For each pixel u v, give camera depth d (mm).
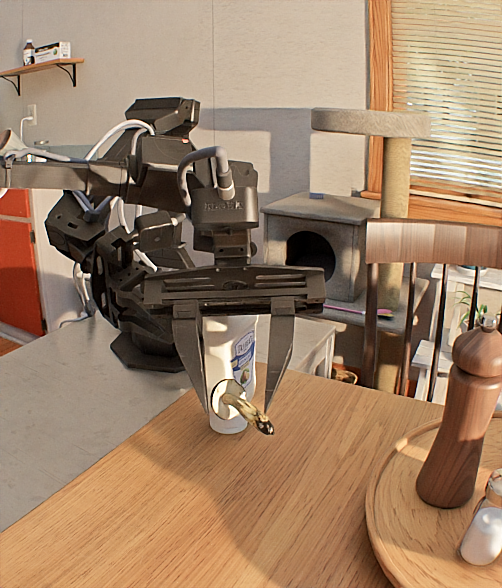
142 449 510
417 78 1540
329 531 393
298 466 481
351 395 602
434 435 466
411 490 394
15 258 2195
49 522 400
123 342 949
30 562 351
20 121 2555
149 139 426
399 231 925
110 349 941
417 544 333
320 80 1690
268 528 402
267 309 443
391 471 421
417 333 1795
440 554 319
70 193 665
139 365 868
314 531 395
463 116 1490
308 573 350
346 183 1769
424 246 930
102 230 613
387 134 1203
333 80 1666
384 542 340
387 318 1353
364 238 1477
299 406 584
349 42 1585
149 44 1997
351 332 1939
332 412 570
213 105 1942
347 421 551
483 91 1432
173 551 377
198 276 428
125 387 813
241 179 460
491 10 1303
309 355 922
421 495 379
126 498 438
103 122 2254
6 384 809
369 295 952
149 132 759
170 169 422
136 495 442
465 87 1455
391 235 925
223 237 410
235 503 433
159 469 480
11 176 405
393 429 530
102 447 661
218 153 309
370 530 348
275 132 1847
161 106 796
